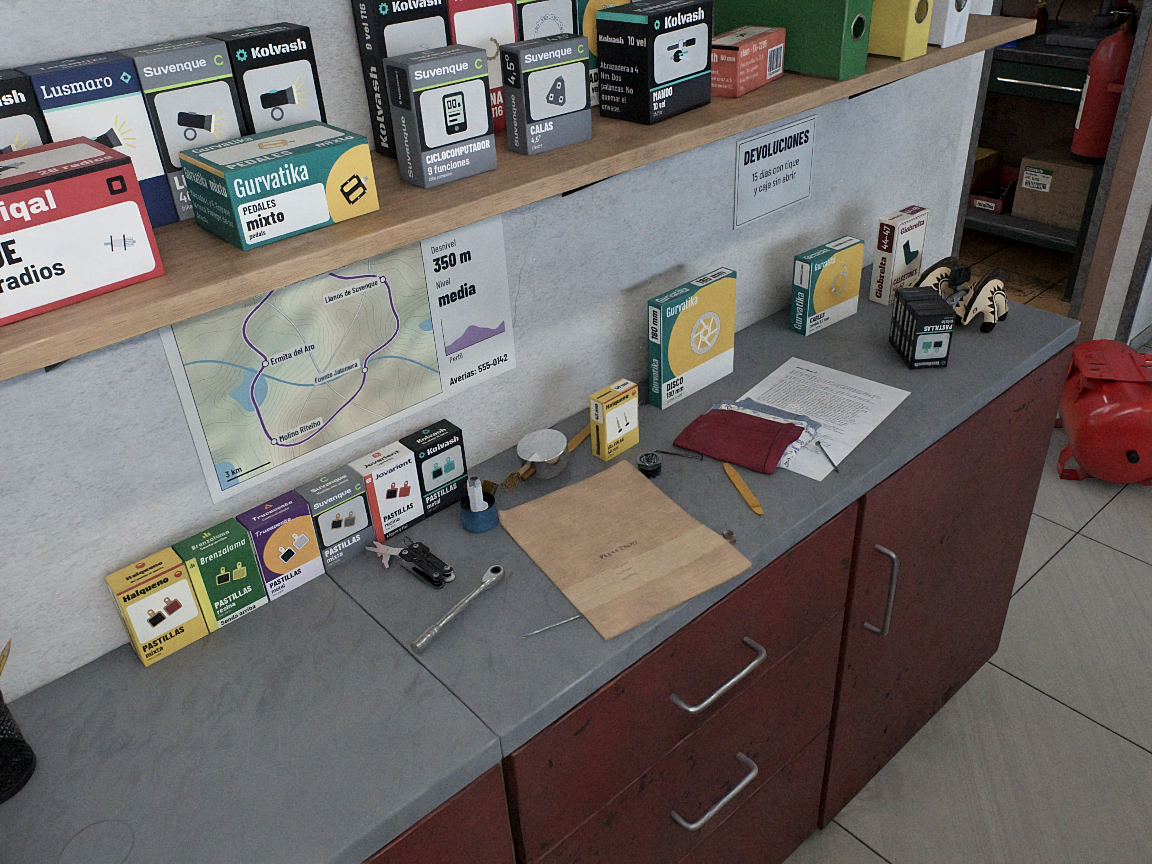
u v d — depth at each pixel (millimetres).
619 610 1118
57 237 738
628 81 1121
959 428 1492
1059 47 3532
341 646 1097
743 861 1557
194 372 1054
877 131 1789
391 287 1186
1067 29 3618
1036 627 2295
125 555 1081
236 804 923
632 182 1405
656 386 1488
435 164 961
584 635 1092
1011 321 1697
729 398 1521
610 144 1068
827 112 1662
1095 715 2067
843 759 1696
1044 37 3693
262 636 1117
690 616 1145
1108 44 3075
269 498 1183
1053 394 1730
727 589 1182
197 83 884
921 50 1364
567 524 1261
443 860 989
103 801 934
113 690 1057
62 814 924
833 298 1693
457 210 919
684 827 1291
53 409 969
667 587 1148
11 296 730
